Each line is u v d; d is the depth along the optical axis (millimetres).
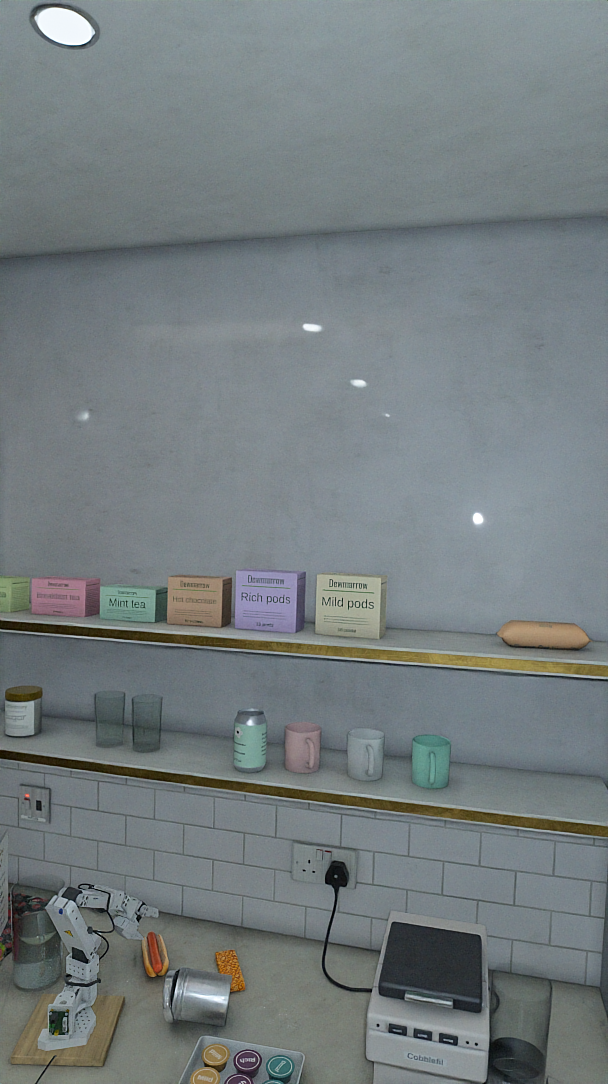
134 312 1609
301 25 854
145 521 1613
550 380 1391
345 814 1498
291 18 842
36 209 1407
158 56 921
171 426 1592
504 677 1425
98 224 1476
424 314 1449
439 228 1438
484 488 1427
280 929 1540
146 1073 1130
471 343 1427
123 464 1624
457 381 1436
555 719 1403
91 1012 1227
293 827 1527
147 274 1599
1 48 908
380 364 1474
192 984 1237
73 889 1213
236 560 1561
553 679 1402
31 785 1688
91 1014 1222
